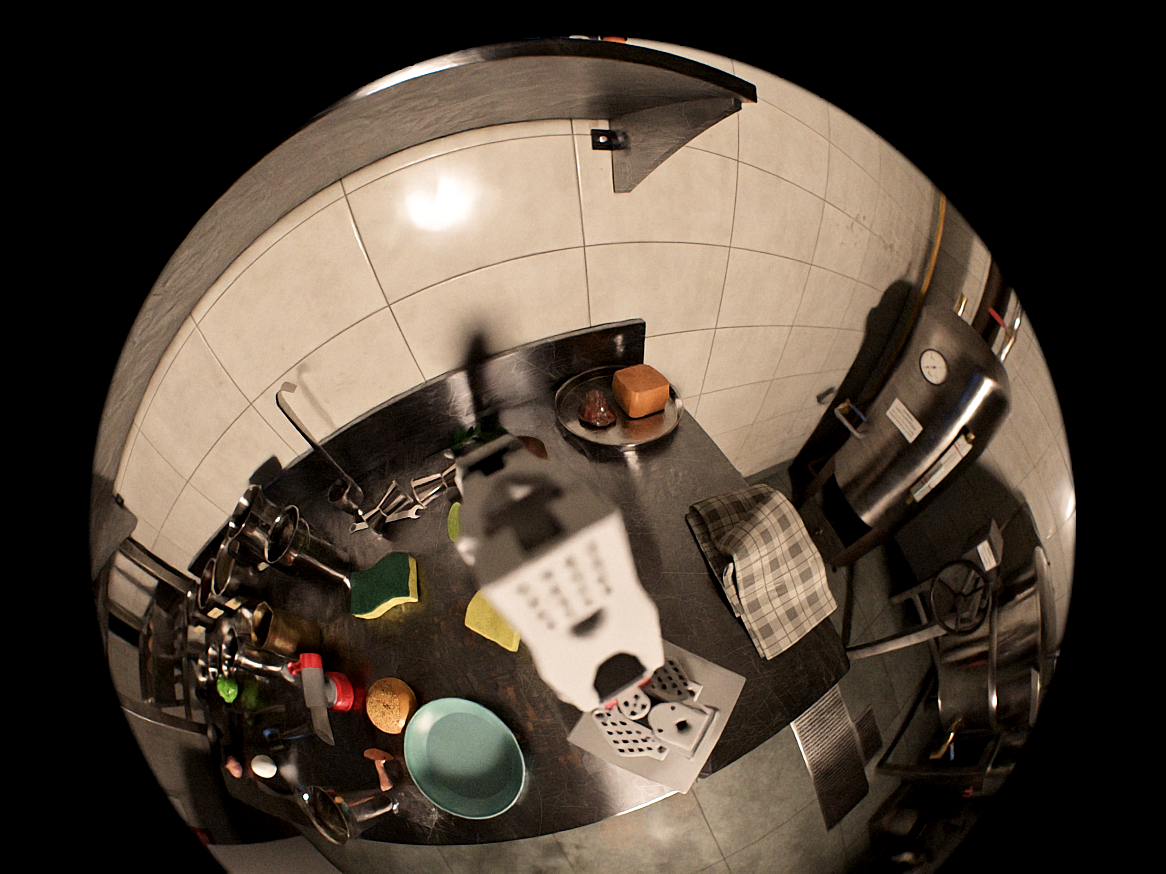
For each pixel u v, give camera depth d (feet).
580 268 1.166
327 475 1.450
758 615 0.989
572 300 1.322
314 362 0.955
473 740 0.884
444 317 1.146
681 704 0.681
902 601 3.233
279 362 0.819
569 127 0.433
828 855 1.453
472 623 1.021
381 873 1.767
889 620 3.155
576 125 0.426
